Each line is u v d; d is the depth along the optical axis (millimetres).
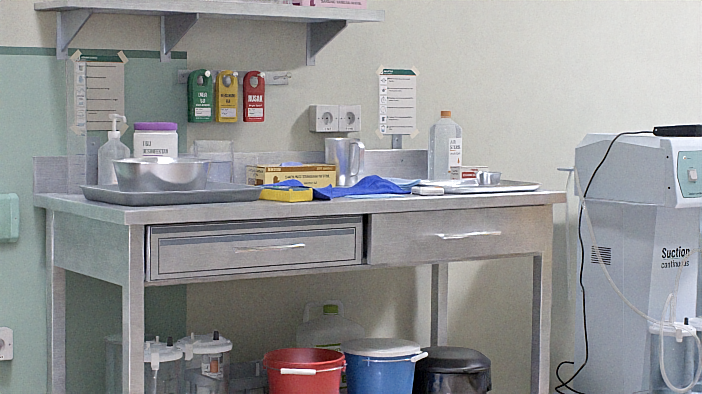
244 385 3709
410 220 3620
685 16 5008
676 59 4998
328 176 3963
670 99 4995
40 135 3635
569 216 4749
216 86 3892
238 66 3961
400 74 4292
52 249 3590
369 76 4226
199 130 3904
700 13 5053
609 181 4390
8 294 3615
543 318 3941
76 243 3458
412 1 4300
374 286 4294
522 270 4643
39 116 3629
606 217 4456
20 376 3650
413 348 3732
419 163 4323
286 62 4053
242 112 3980
